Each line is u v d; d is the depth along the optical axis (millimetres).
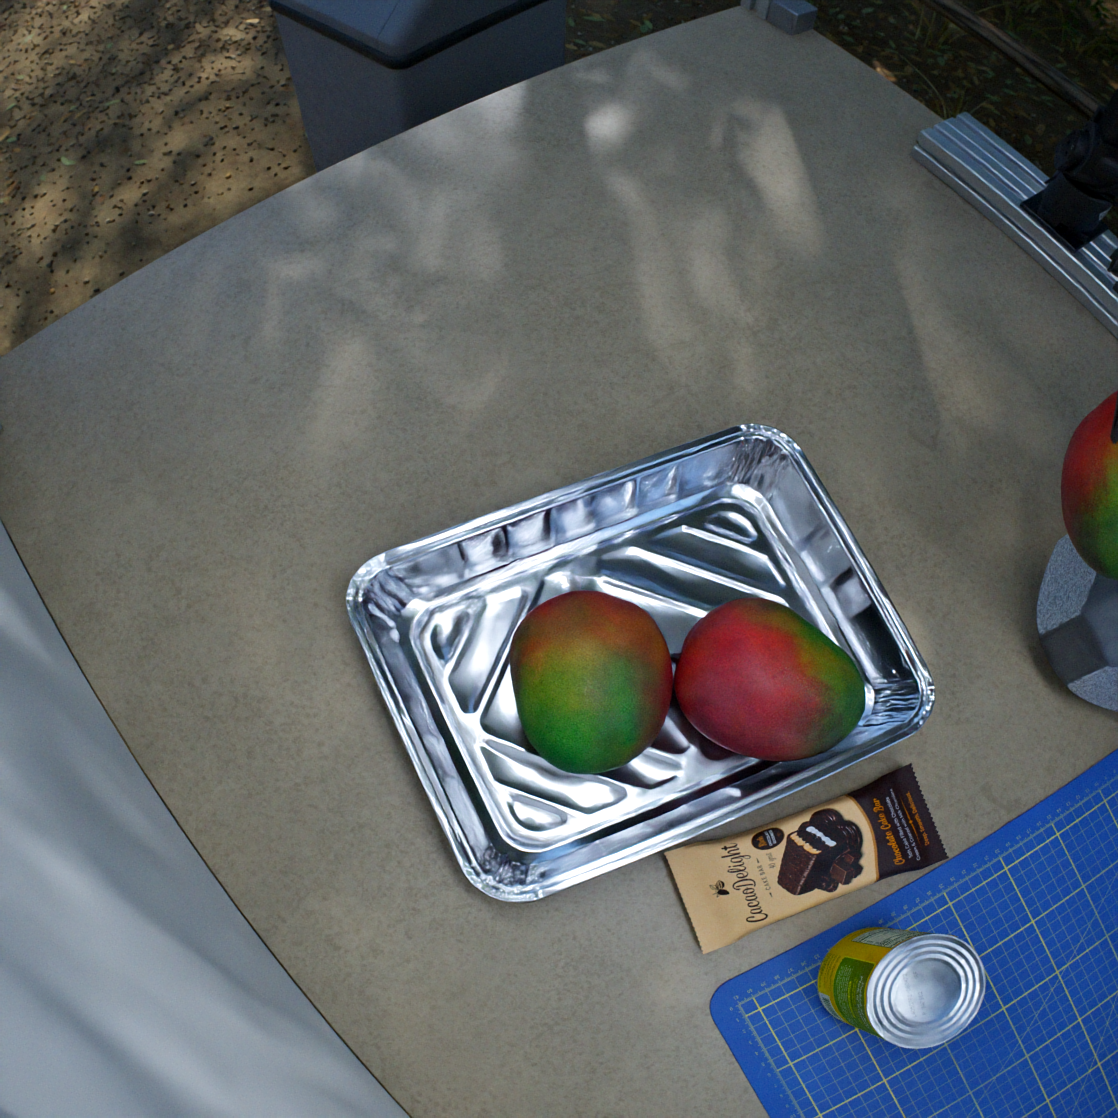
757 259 768
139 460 701
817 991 563
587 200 790
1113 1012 544
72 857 402
